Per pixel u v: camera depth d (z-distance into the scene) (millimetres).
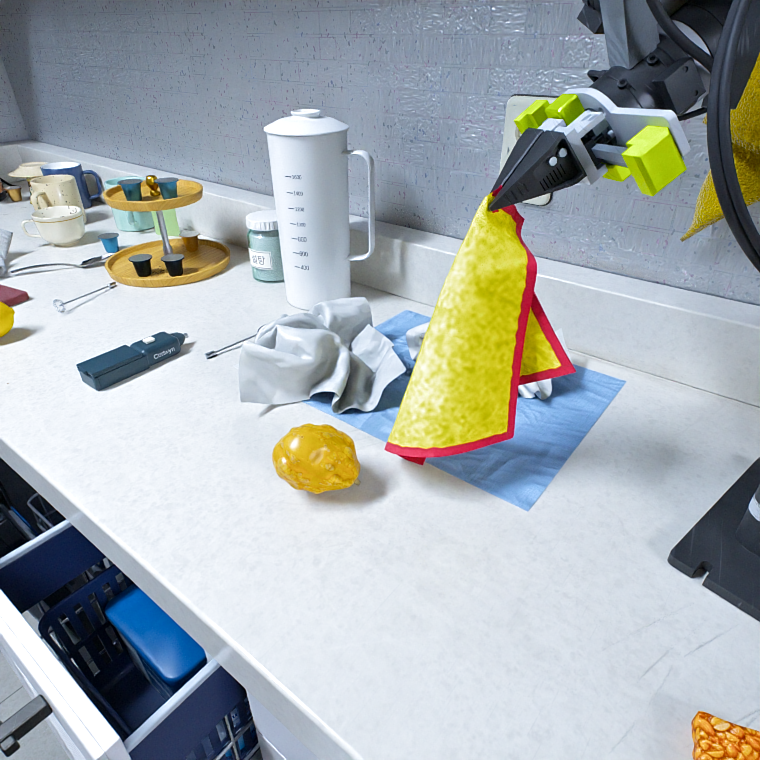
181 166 1170
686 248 636
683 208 621
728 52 230
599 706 342
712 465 527
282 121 705
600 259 702
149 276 918
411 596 407
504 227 404
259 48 901
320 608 399
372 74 792
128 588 684
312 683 354
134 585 688
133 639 627
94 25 1147
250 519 472
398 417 480
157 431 576
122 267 953
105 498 494
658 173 320
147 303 845
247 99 966
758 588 401
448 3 685
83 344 736
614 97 356
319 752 355
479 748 322
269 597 407
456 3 679
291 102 907
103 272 953
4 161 1474
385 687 351
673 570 426
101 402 621
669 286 662
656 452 543
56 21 1225
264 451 547
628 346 665
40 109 1441
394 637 380
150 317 804
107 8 1097
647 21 341
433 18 704
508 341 437
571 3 604
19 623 452
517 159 389
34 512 1174
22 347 729
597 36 602
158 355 685
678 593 409
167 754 467
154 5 1011
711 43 345
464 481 509
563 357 437
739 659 367
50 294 874
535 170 368
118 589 685
